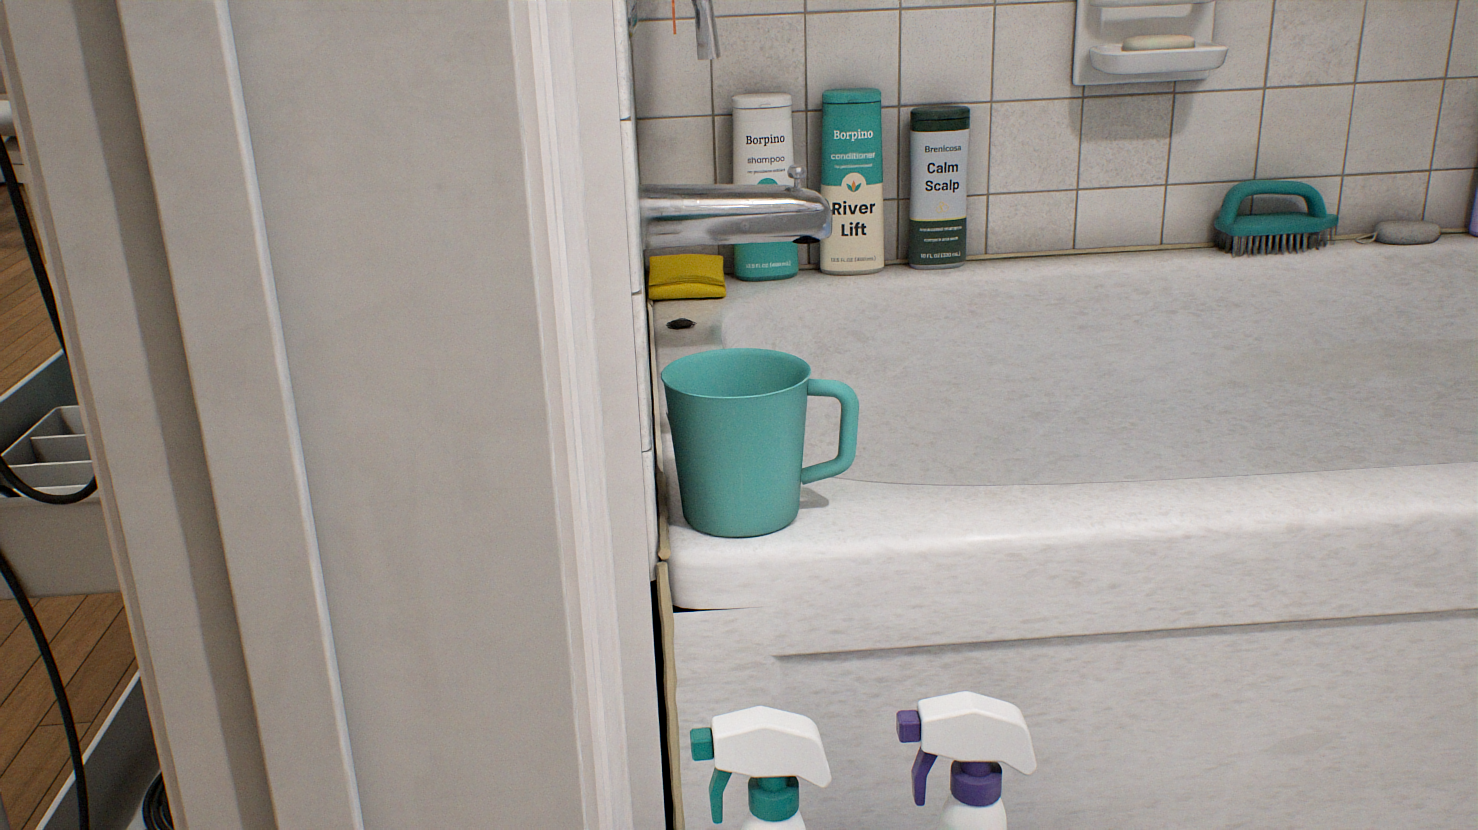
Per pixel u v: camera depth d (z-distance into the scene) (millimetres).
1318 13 1586
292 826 552
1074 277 1609
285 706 531
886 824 1035
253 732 547
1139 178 1642
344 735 541
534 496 519
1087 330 1623
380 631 535
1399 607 991
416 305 488
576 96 521
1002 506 988
